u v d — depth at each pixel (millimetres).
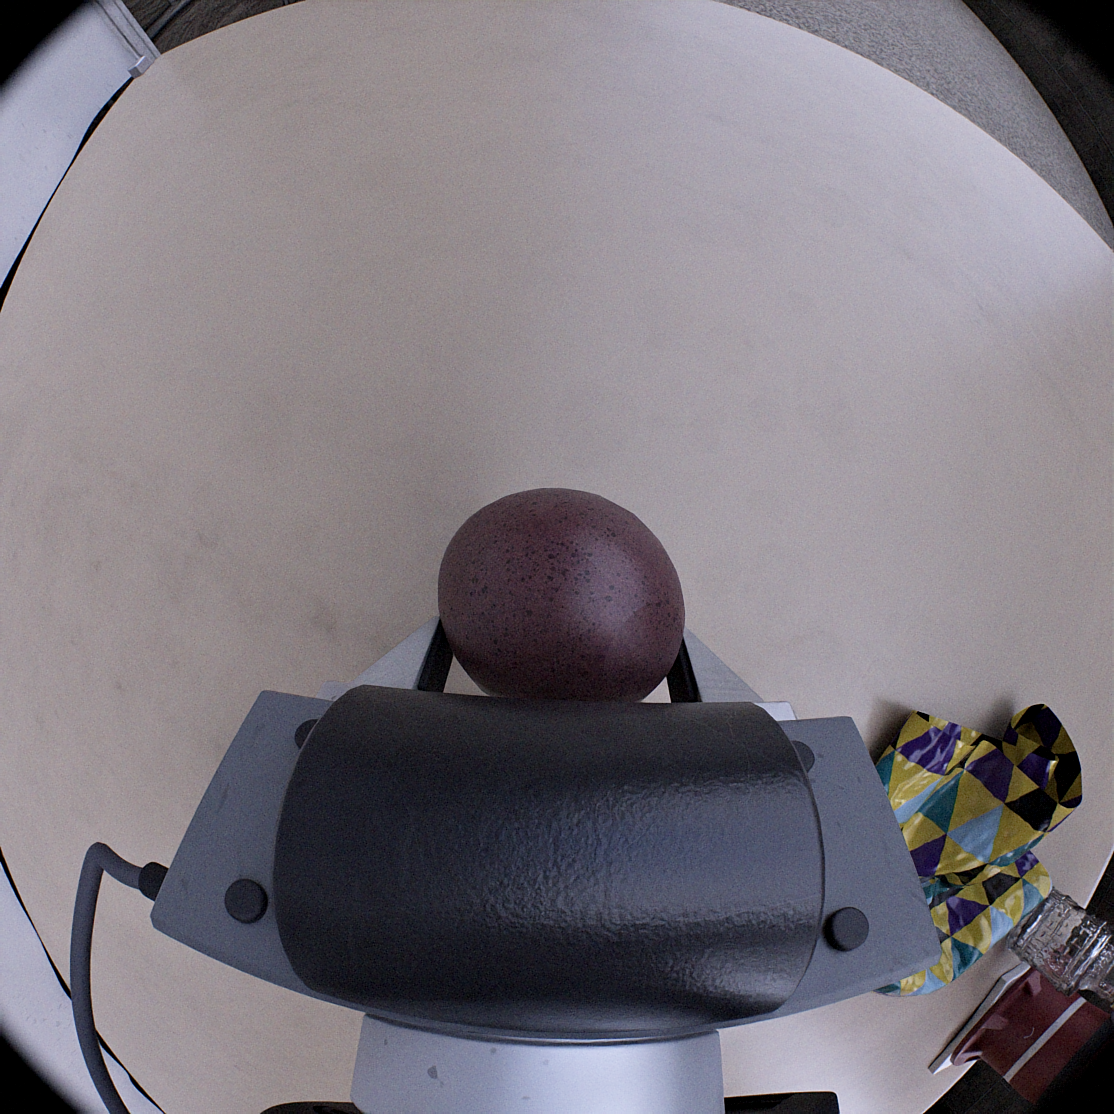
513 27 182
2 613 172
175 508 180
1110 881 1161
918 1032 209
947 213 197
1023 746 173
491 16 181
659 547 103
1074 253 206
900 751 180
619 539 95
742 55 189
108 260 173
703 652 112
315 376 183
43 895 172
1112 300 210
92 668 178
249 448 182
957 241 197
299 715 67
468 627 96
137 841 179
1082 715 207
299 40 175
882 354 194
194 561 181
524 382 187
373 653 185
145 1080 173
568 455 188
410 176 183
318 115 179
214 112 174
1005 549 199
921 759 172
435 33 180
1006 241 200
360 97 180
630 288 188
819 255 192
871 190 194
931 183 196
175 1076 177
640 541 98
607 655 87
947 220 197
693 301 189
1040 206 204
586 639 86
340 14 175
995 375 198
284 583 183
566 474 188
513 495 113
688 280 189
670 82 187
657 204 188
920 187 196
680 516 190
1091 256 209
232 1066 181
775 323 191
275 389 182
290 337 182
